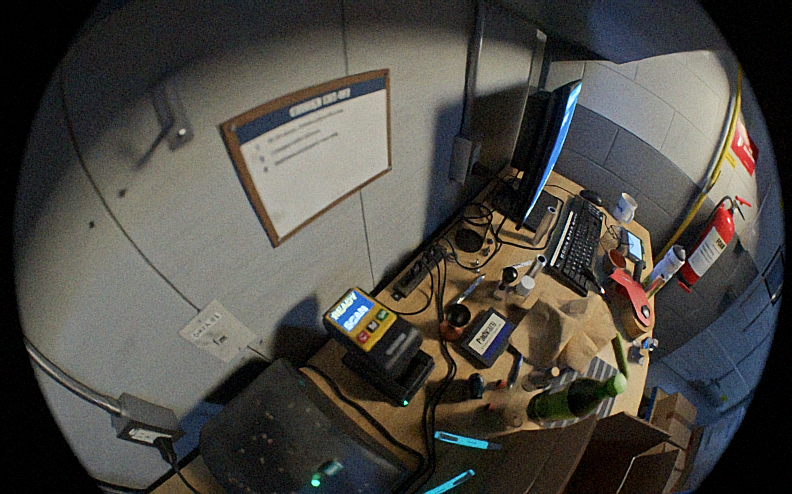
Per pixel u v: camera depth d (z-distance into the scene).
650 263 0.551
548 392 0.291
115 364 0.110
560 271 0.528
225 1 0.082
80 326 0.066
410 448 0.311
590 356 0.333
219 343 0.242
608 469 0.162
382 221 0.438
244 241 0.232
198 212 0.172
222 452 0.160
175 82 0.096
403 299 0.514
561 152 0.829
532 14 0.257
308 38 0.162
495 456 0.292
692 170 0.383
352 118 0.258
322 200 0.292
